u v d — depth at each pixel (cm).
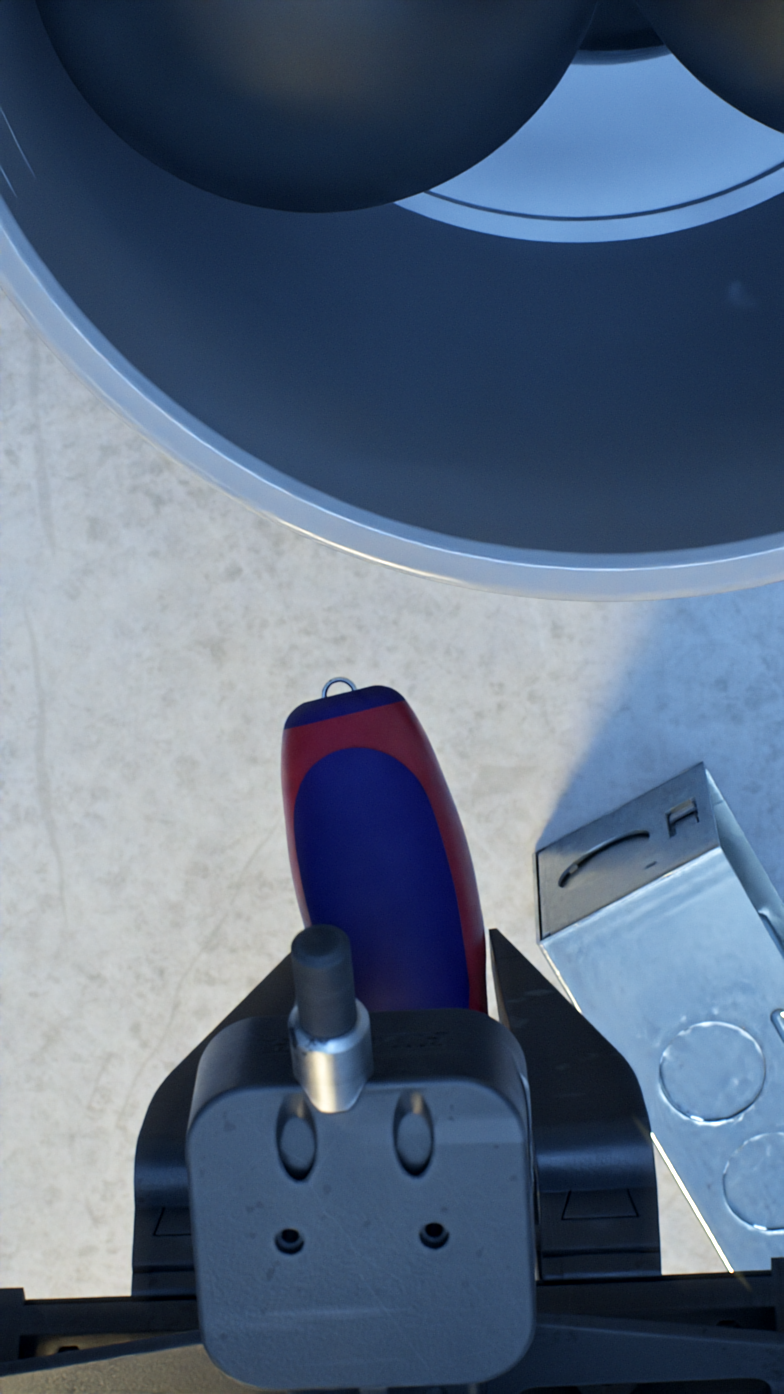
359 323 90.9
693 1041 100.4
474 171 101.8
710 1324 65.7
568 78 101.1
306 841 72.6
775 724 105.8
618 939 99.7
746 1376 64.2
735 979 99.9
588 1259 66.2
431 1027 58.1
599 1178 67.0
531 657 105.4
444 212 101.5
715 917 99.5
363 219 98.8
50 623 105.4
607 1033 100.3
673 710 105.7
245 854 106.9
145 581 105.1
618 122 101.4
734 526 80.5
